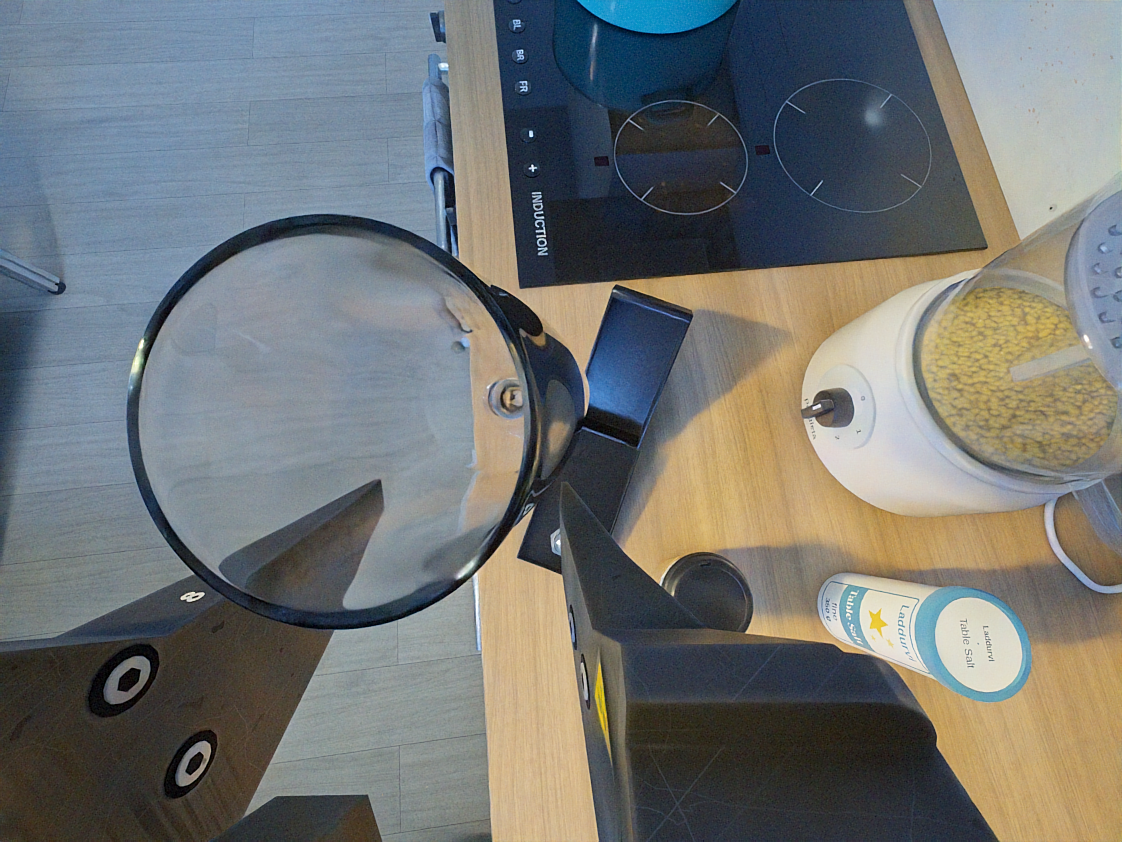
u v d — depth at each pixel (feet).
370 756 3.855
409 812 3.773
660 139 1.773
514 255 1.659
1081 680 1.390
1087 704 1.375
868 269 1.693
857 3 1.966
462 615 4.129
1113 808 1.315
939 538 1.473
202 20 5.575
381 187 5.128
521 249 1.643
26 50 5.384
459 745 3.894
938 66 1.926
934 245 1.702
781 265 1.665
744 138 1.787
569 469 1.435
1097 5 1.459
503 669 1.343
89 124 5.186
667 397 1.553
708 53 1.878
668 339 1.390
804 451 1.525
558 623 1.377
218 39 5.519
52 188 4.985
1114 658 1.408
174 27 5.537
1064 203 1.588
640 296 1.286
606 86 1.823
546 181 1.713
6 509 4.215
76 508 4.236
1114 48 1.427
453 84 1.825
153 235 4.898
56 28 5.471
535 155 1.737
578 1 1.903
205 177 5.081
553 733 1.309
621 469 1.432
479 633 1.684
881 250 1.690
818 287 1.669
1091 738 1.354
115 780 0.206
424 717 3.933
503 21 1.882
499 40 1.858
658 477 1.489
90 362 4.556
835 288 1.670
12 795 0.171
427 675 4.008
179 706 0.232
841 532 1.467
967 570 1.453
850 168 1.770
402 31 5.644
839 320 1.641
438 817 3.771
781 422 1.546
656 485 1.482
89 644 0.193
